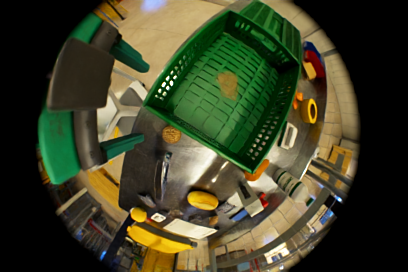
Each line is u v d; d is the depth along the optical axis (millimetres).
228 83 263
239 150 307
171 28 876
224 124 289
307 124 292
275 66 237
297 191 179
